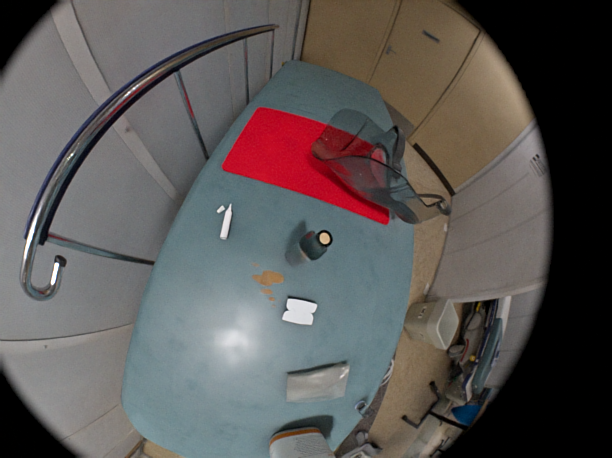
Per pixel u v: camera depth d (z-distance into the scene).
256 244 0.325
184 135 0.514
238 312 0.279
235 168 0.382
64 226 0.191
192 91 0.435
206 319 0.272
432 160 1.382
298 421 0.180
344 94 0.568
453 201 1.228
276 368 0.238
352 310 0.278
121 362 0.382
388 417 0.454
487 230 0.483
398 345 0.778
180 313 0.273
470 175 0.891
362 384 0.208
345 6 0.684
